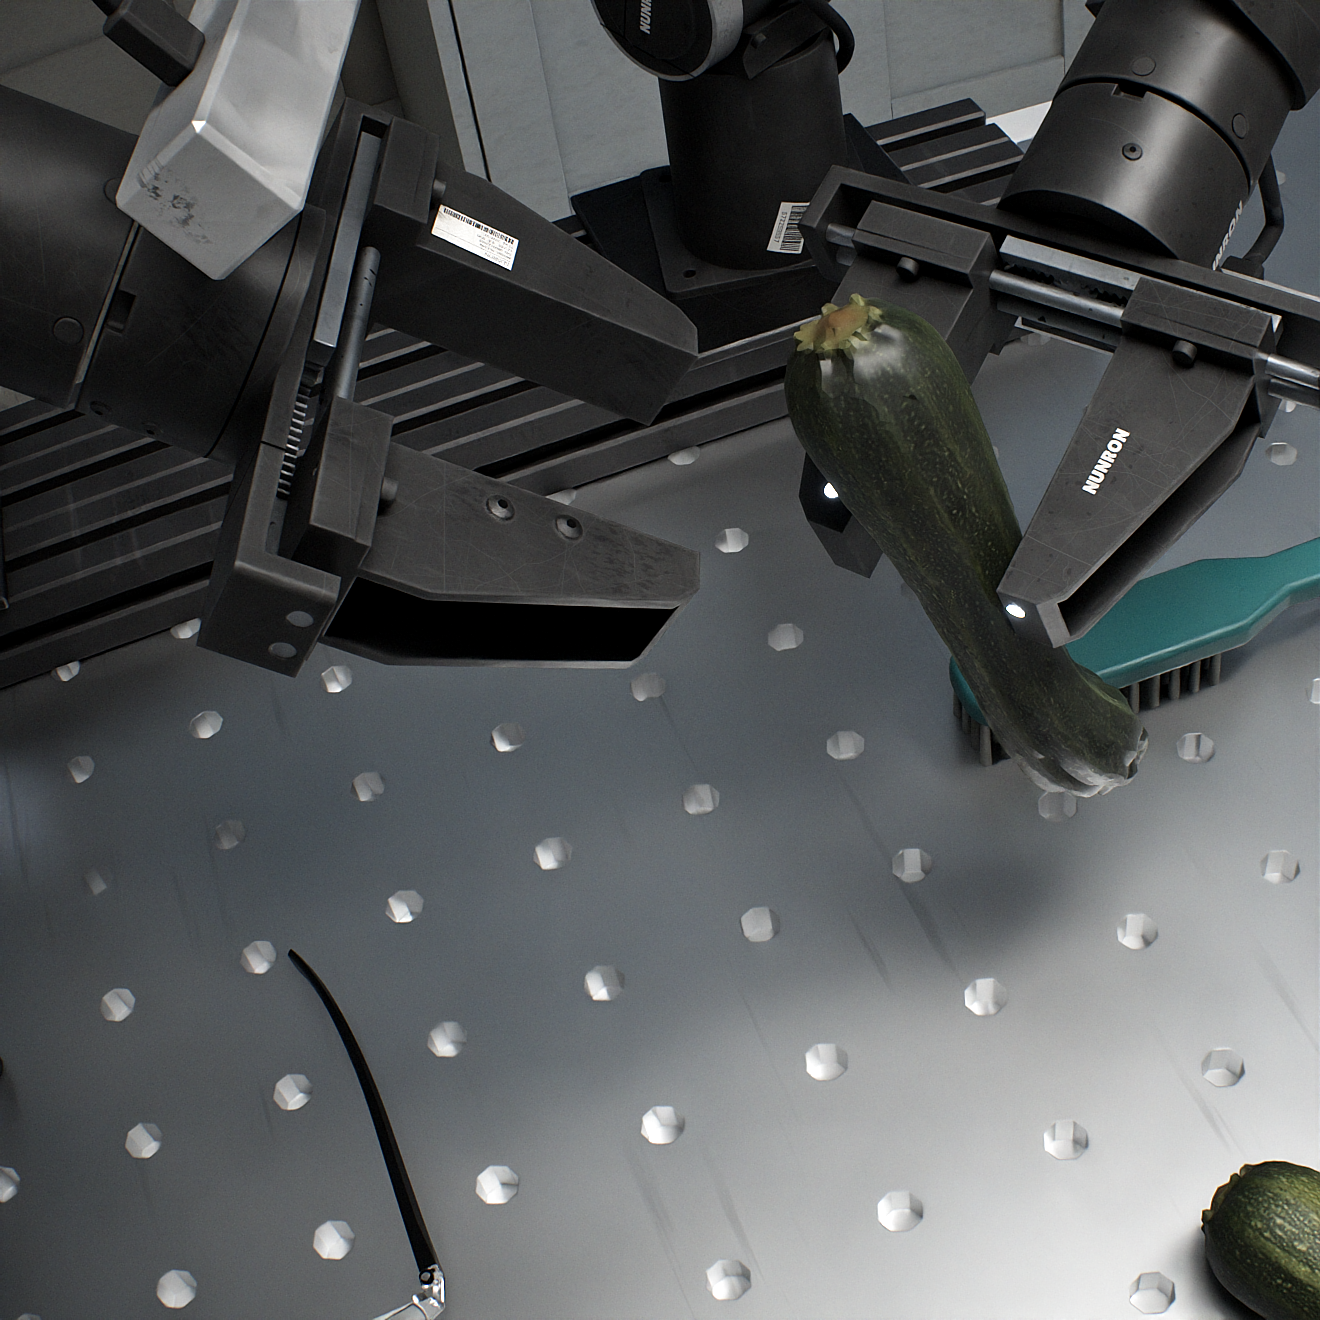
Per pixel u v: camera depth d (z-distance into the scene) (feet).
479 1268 1.551
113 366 1.118
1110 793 1.872
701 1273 1.533
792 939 1.784
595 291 1.380
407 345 2.314
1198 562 1.958
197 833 1.943
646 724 2.001
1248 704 1.936
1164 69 1.455
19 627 2.078
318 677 2.096
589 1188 1.604
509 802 1.940
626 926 1.812
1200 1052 1.643
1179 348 1.374
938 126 2.568
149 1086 1.710
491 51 5.304
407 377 2.266
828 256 1.587
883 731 1.962
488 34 5.264
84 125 1.122
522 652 1.216
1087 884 1.795
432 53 5.404
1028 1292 1.490
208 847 1.927
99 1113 1.689
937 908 1.793
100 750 2.043
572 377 1.404
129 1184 1.629
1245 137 1.470
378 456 1.125
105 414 1.151
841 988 1.738
